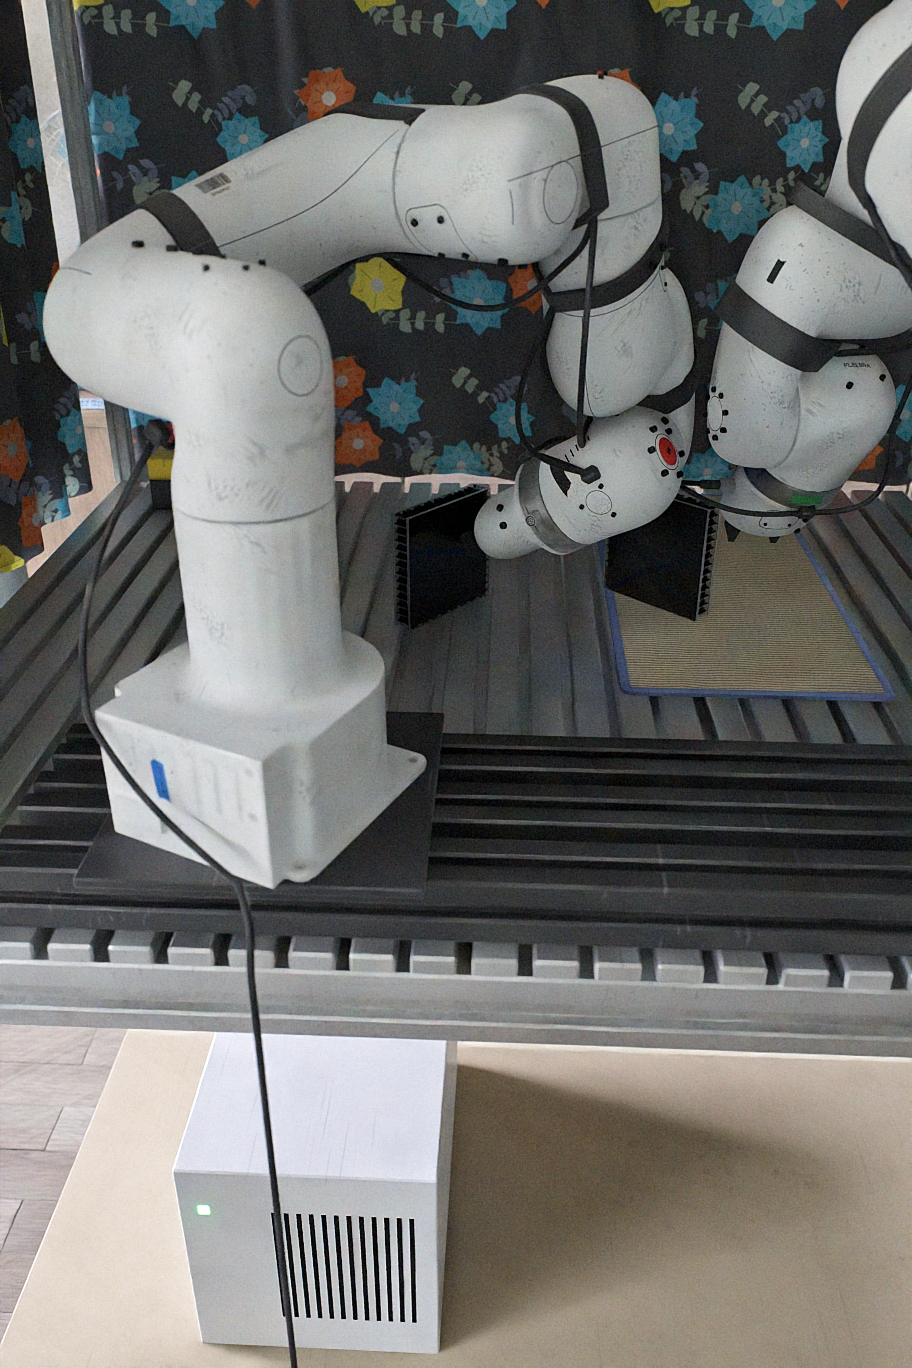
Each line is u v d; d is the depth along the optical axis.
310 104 1.105
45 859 0.604
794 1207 1.120
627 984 0.599
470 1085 1.252
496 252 0.627
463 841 0.619
